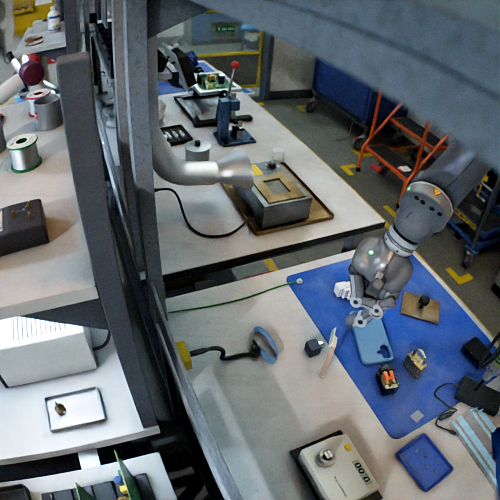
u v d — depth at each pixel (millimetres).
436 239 2707
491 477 638
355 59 157
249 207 1249
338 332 934
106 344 819
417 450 698
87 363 785
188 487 1408
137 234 972
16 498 558
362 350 883
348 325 804
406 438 728
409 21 123
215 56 4021
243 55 4132
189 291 1813
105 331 892
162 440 1559
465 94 112
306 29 183
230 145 1583
